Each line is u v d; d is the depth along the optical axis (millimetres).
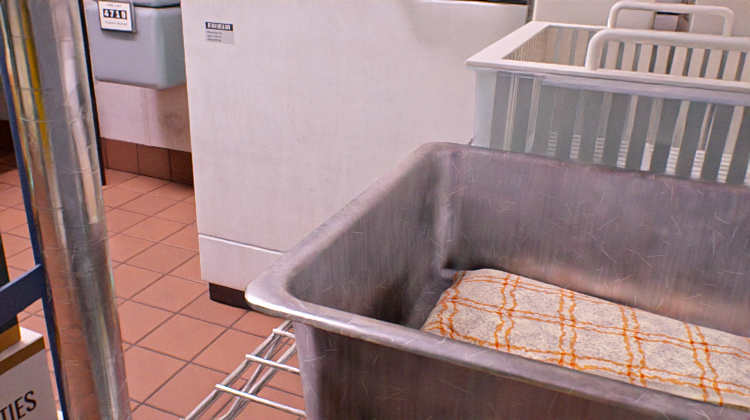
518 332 373
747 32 757
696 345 367
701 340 371
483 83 1249
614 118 499
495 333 372
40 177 232
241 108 1478
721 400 324
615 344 365
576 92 502
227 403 1361
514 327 378
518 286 422
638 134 496
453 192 482
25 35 213
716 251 426
